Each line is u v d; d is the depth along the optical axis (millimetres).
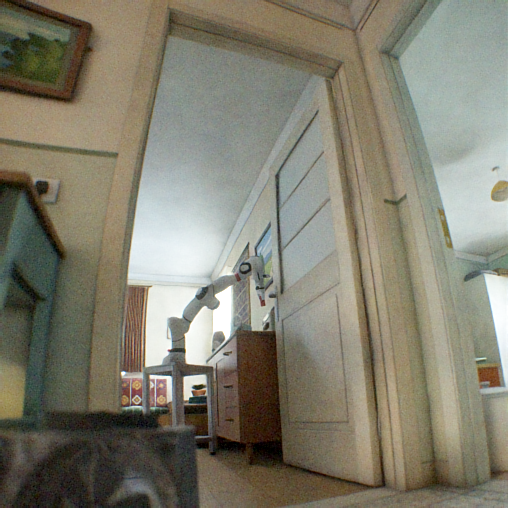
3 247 552
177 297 5662
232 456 2442
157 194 3503
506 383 4408
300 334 1879
